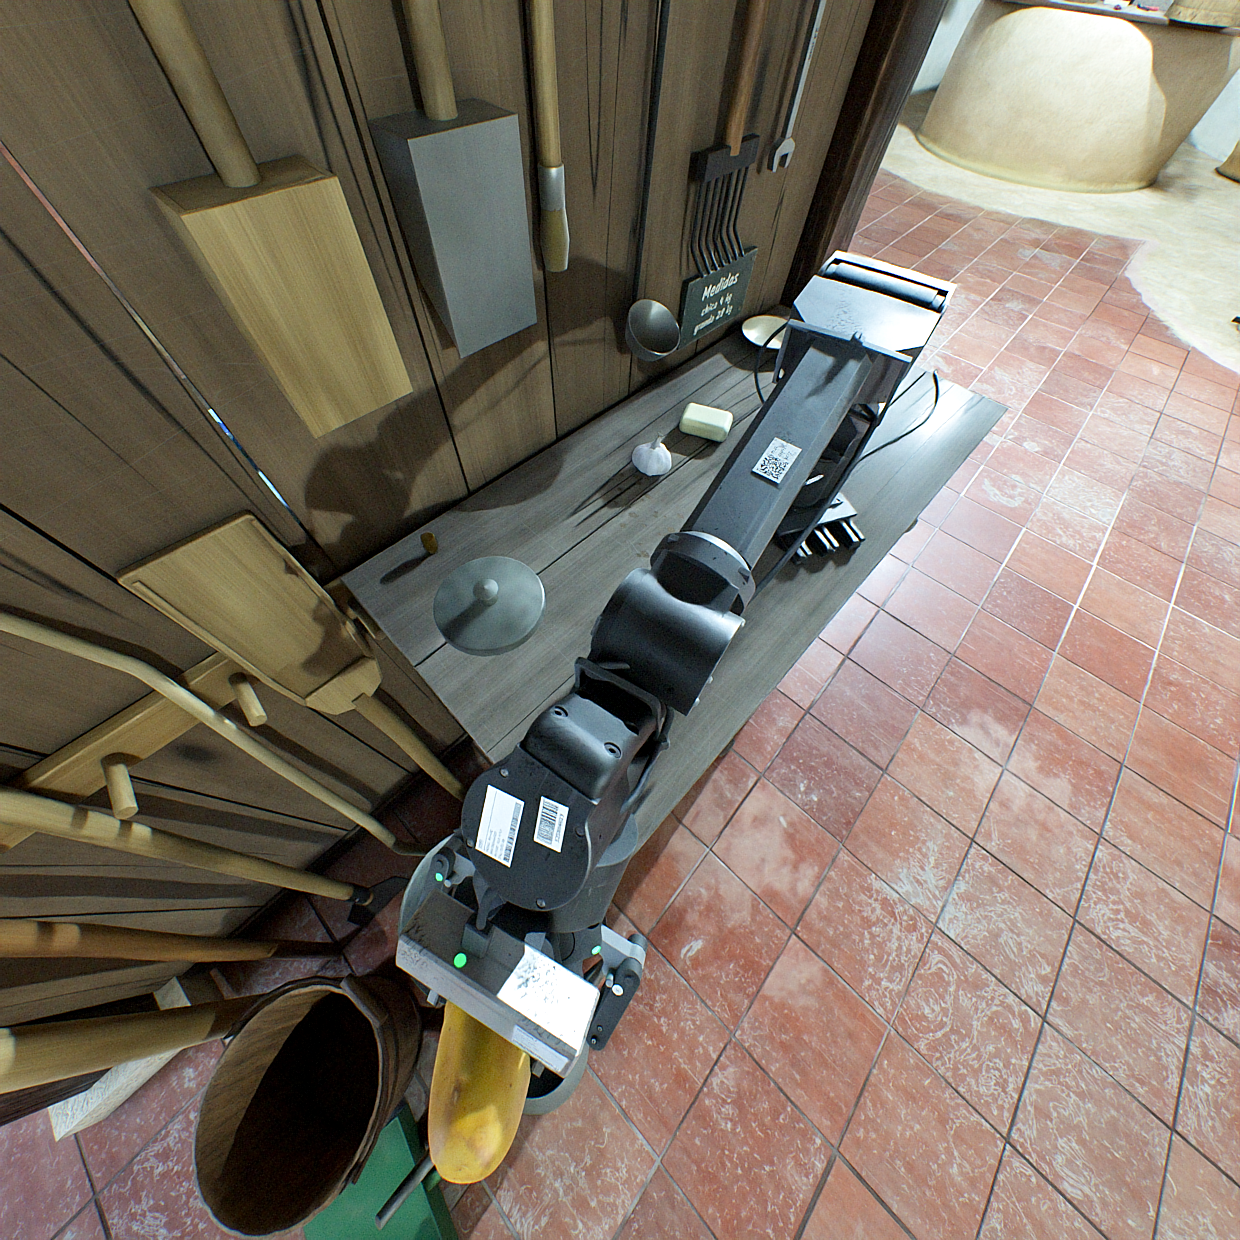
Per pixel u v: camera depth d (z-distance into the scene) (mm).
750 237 837
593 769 171
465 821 190
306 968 1057
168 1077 959
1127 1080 994
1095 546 1787
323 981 812
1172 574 1725
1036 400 2275
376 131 377
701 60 557
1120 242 3293
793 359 281
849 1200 894
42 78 268
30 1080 577
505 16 401
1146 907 1162
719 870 1181
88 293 329
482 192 417
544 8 387
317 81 345
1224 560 1767
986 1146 937
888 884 1175
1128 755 1364
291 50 328
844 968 1082
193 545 466
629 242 647
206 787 703
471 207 418
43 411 348
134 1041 692
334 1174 746
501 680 551
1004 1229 880
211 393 414
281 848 961
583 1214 877
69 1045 612
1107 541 1802
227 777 722
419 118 384
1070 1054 1014
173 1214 864
